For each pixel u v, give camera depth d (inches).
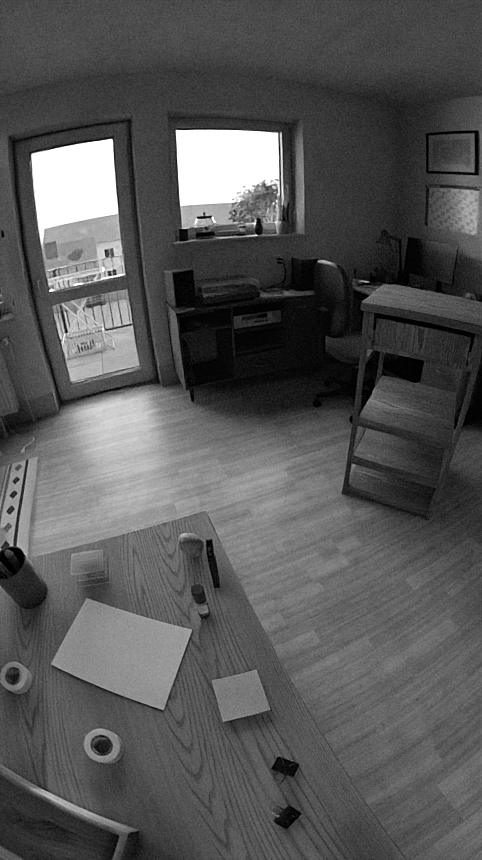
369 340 53.01
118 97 64.65
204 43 50.68
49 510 68.17
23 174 69.33
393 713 34.29
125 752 13.15
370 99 87.45
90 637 19.38
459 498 67.30
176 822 9.79
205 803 10.94
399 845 17.74
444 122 78.44
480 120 66.74
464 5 22.66
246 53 57.69
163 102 70.16
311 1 32.79
